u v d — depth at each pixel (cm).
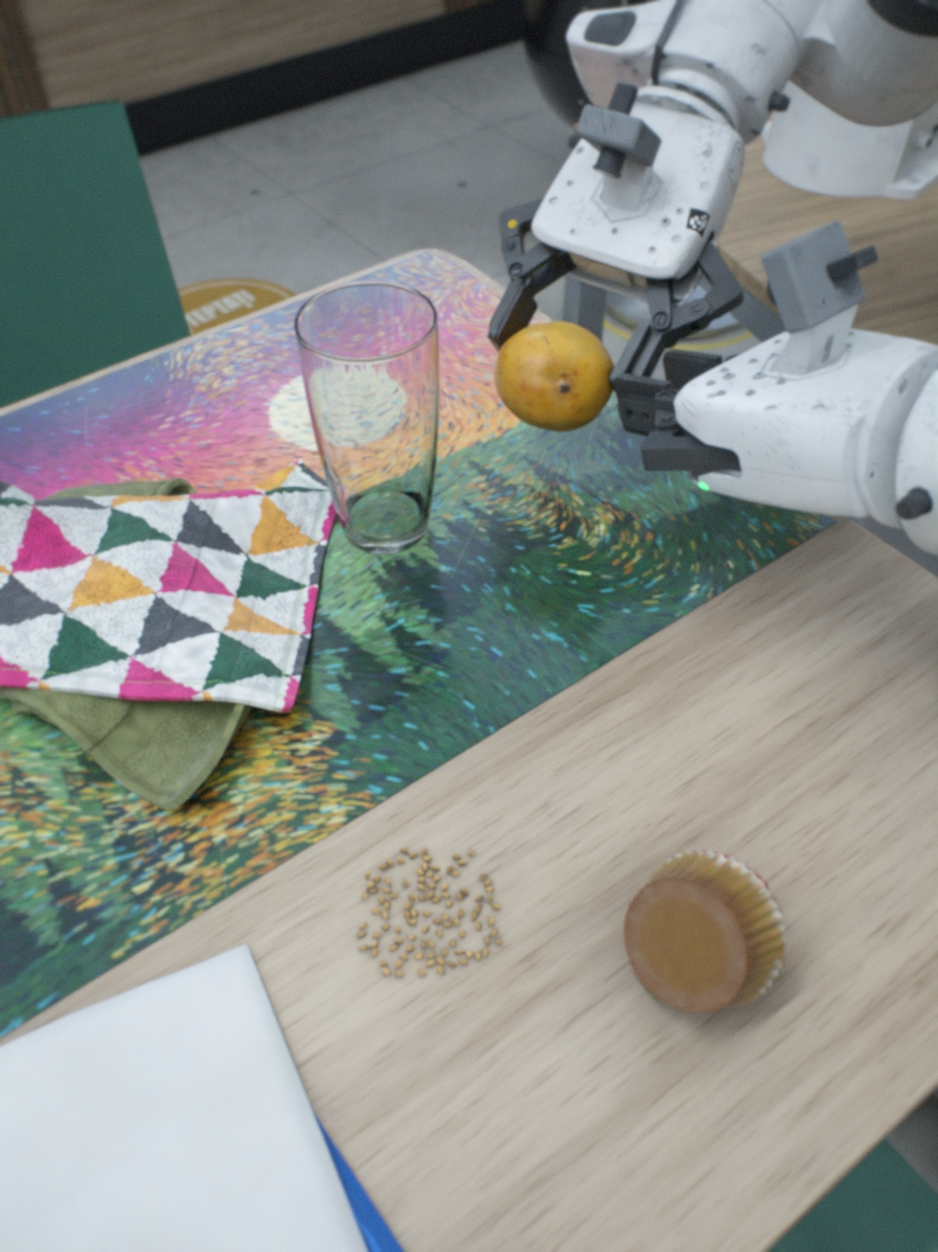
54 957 49.2
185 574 60.6
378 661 60.8
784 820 53.4
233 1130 43.5
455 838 53.0
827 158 100.4
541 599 63.8
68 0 243.7
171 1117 43.7
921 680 59.2
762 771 55.3
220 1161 42.4
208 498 65.7
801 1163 42.8
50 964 49.0
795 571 65.0
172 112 271.5
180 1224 40.6
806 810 53.7
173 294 110.6
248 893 51.3
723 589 64.0
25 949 49.5
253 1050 45.9
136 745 55.9
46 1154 42.7
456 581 64.9
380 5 289.3
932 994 47.3
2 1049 45.6
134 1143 42.9
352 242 241.9
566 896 50.8
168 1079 44.9
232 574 62.9
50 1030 46.0
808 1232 66.8
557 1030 46.5
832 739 56.6
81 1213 41.1
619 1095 44.7
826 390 45.8
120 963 49.0
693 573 65.0
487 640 61.7
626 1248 40.9
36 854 52.8
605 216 63.3
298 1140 43.2
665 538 67.1
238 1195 41.4
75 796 55.1
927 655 60.4
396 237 243.0
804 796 54.3
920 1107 114.8
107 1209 41.1
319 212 251.6
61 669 56.2
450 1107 44.5
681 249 61.4
